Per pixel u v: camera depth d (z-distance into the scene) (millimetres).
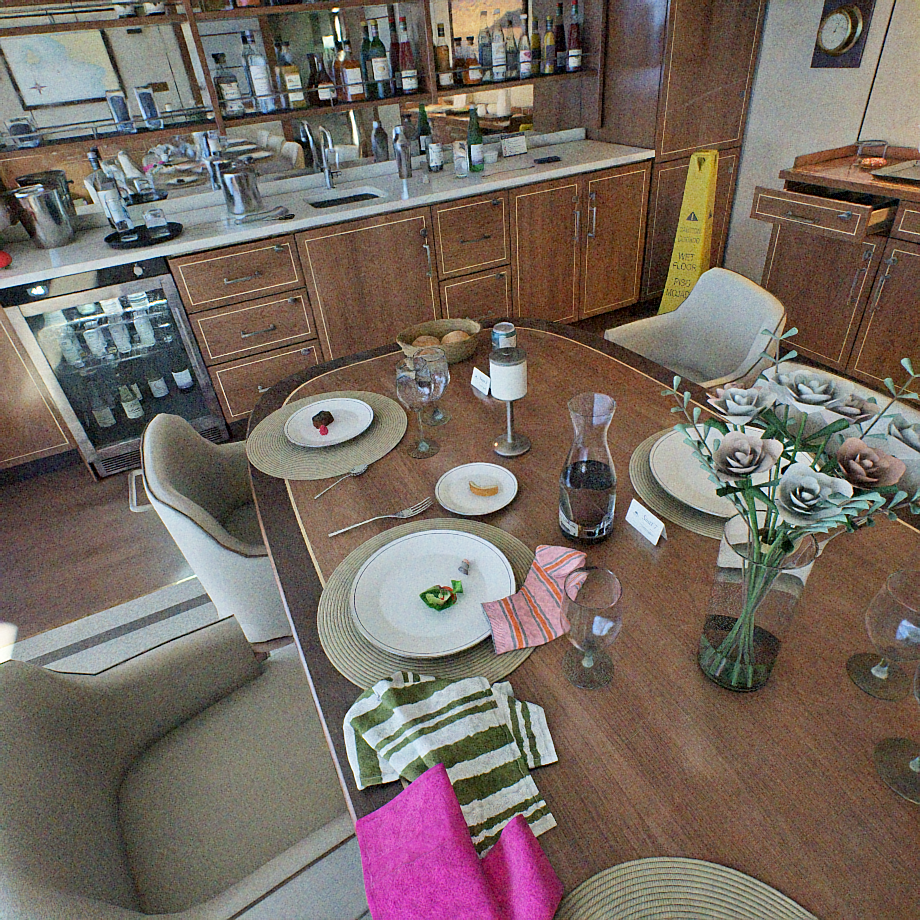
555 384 1518
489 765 737
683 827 676
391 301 2819
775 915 602
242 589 1261
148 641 1912
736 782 711
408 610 951
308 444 1352
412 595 975
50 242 2395
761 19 2938
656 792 709
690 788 709
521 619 903
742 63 3013
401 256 2732
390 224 2638
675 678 827
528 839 642
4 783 739
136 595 2081
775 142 3098
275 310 2603
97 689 991
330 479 1269
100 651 1896
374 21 2668
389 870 645
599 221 3105
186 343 2510
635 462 1224
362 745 777
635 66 2989
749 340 1750
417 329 1715
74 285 2237
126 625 1974
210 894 897
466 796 692
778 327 1591
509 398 1196
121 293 2314
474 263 2911
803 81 2874
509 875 634
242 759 1062
